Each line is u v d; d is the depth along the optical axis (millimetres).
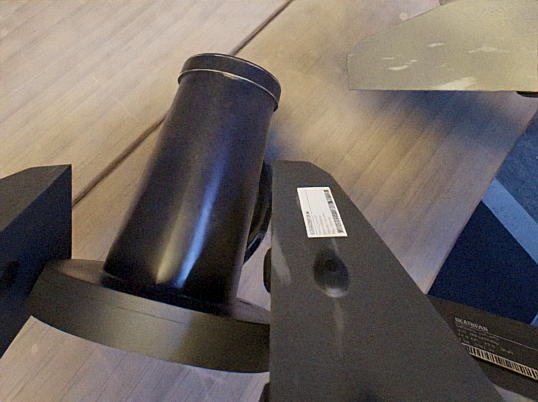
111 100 218
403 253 193
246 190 90
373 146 213
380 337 51
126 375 173
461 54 92
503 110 225
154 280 74
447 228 199
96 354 175
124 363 174
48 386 172
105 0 244
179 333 62
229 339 65
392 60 97
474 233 745
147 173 90
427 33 96
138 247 78
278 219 70
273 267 60
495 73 88
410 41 97
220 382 173
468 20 93
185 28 238
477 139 217
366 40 102
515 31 89
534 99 229
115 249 81
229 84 99
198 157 87
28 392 171
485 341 88
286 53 233
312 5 248
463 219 201
